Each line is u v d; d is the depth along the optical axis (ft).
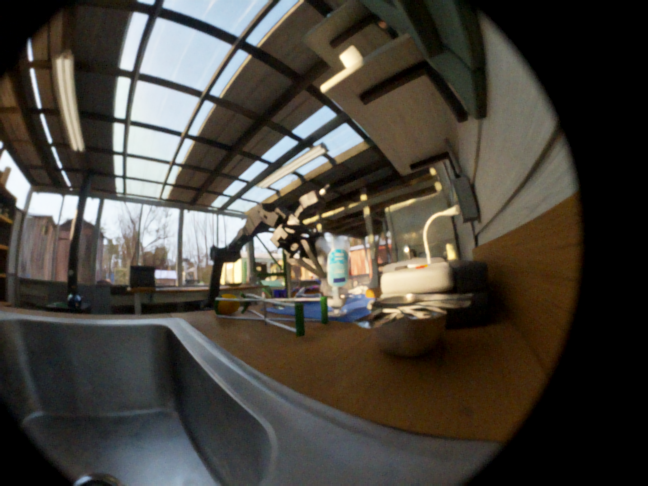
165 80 3.570
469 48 0.170
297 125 6.068
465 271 0.514
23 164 3.712
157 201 9.362
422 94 0.859
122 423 0.610
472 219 1.094
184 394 0.731
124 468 0.308
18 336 0.421
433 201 4.630
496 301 0.552
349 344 0.667
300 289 2.014
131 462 0.360
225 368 0.520
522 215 0.329
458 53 0.236
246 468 0.282
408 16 0.244
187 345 0.720
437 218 4.528
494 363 0.216
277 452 0.188
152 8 1.451
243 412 0.329
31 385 0.365
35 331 0.525
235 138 6.511
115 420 0.611
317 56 3.432
